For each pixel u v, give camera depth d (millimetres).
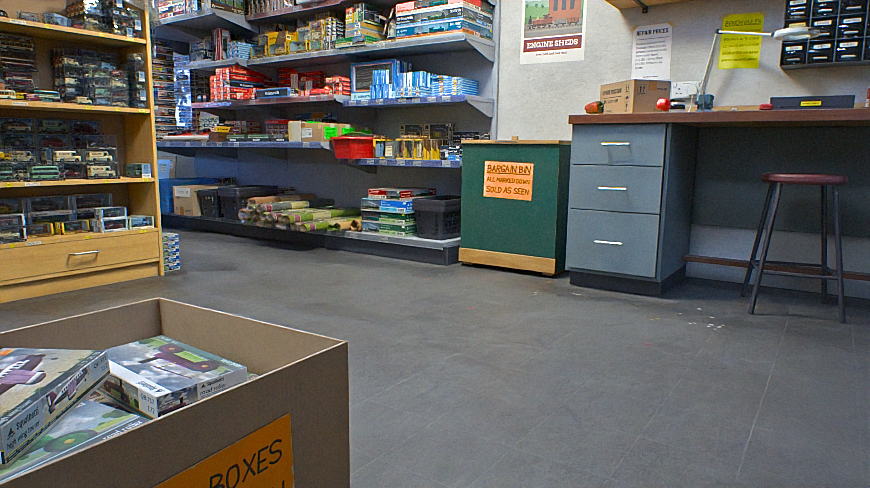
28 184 2574
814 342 2139
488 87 3798
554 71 3561
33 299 2615
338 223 3853
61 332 823
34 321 2286
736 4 2964
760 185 2981
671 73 3184
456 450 1344
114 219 2919
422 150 3706
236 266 3405
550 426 1466
